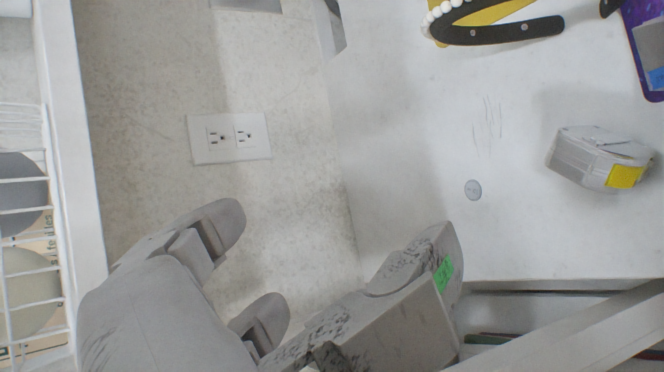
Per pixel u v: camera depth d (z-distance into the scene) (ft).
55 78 1.045
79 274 0.996
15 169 1.134
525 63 1.496
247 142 2.213
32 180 1.072
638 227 1.264
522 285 2.304
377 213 2.243
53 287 1.157
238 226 0.774
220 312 2.026
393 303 0.434
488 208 1.682
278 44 2.423
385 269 0.505
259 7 2.395
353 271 2.385
